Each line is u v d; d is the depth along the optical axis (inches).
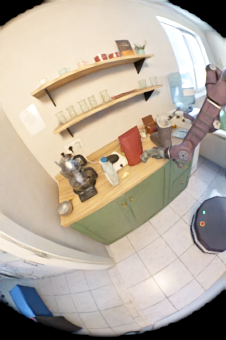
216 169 45.19
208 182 43.33
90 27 16.60
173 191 39.84
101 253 32.68
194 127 13.28
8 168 16.29
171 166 29.49
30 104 23.60
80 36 17.93
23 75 18.54
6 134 19.43
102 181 28.67
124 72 28.72
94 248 31.06
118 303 19.19
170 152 17.23
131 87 32.18
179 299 11.65
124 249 39.13
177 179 35.68
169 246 32.34
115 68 27.17
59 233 20.78
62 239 20.16
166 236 36.22
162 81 34.66
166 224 40.29
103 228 31.13
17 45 11.77
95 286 27.98
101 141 37.77
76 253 20.04
